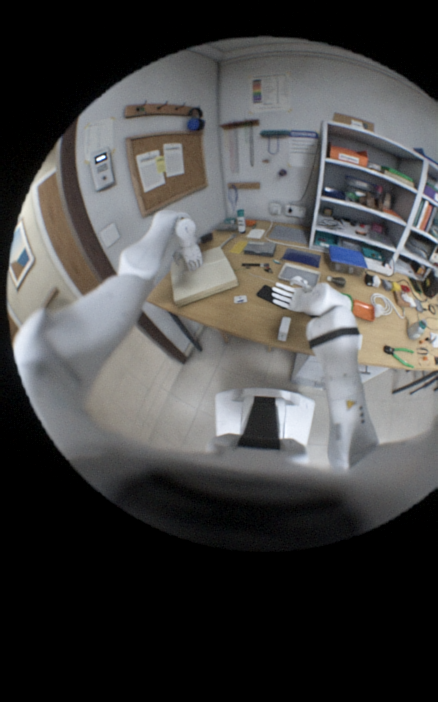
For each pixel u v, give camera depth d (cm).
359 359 50.0
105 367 101.1
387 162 60.6
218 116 66.0
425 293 70.1
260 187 110.8
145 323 75.0
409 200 56.0
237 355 127.2
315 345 32.1
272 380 112.9
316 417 90.9
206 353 127.3
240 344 134.3
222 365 120.7
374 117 38.6
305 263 86.8
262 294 71.0
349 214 102.6
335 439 20.5
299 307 47.5
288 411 67.5
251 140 81.6
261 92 46.0
